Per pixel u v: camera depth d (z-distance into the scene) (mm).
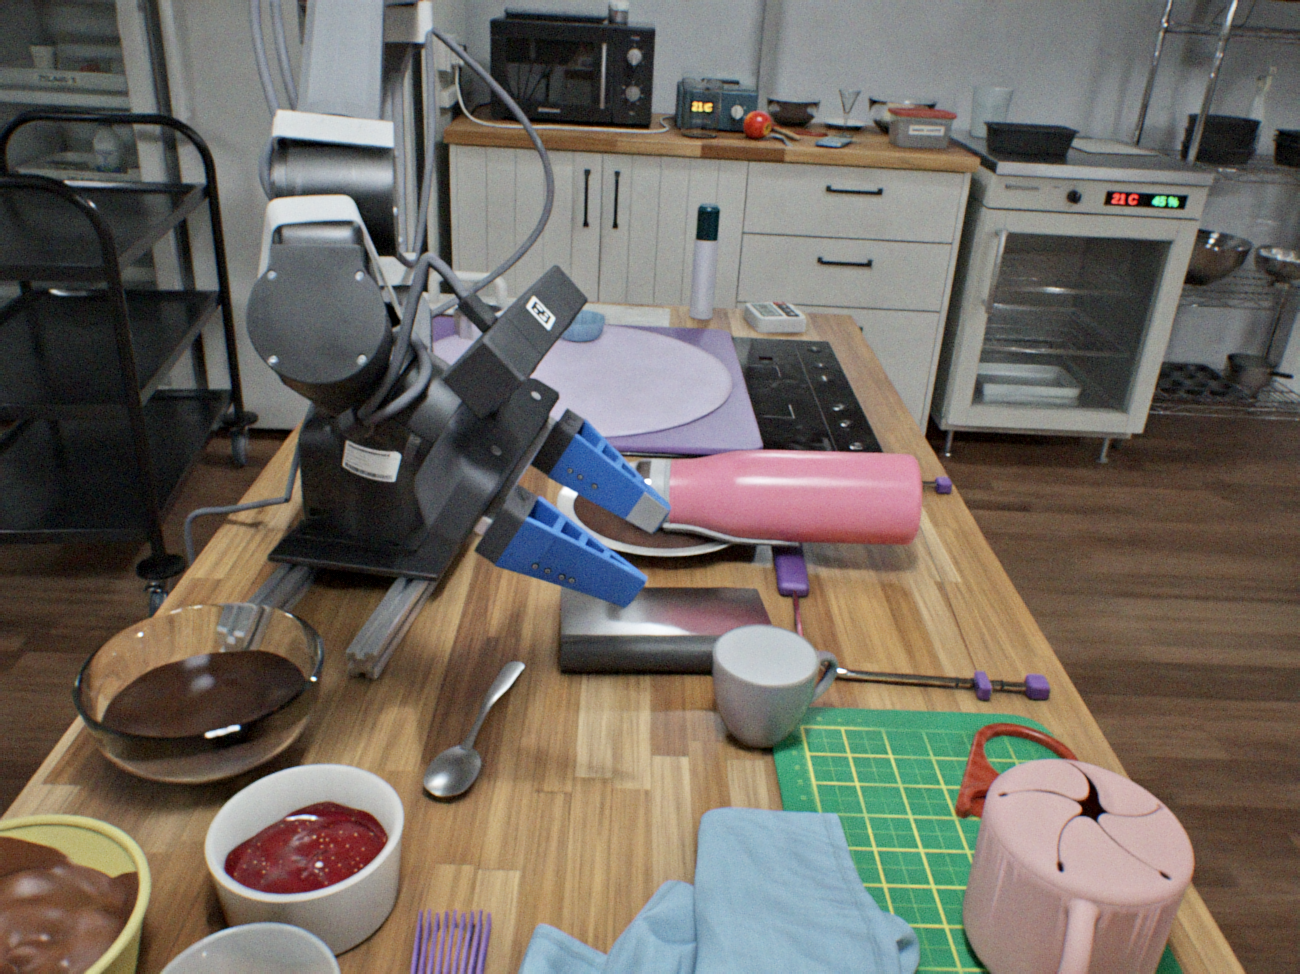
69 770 603
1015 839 475
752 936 478
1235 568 2825
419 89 2938
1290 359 3904
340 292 462
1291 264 3385
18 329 2547
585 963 502
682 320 1436
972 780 623
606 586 521
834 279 3091
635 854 569
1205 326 3902
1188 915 552
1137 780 2040
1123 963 467
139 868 482
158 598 2258
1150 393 3214
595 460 583
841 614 795
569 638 705
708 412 1103
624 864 562
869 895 529
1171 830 484
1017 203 2972
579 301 558
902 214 3013
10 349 2423
